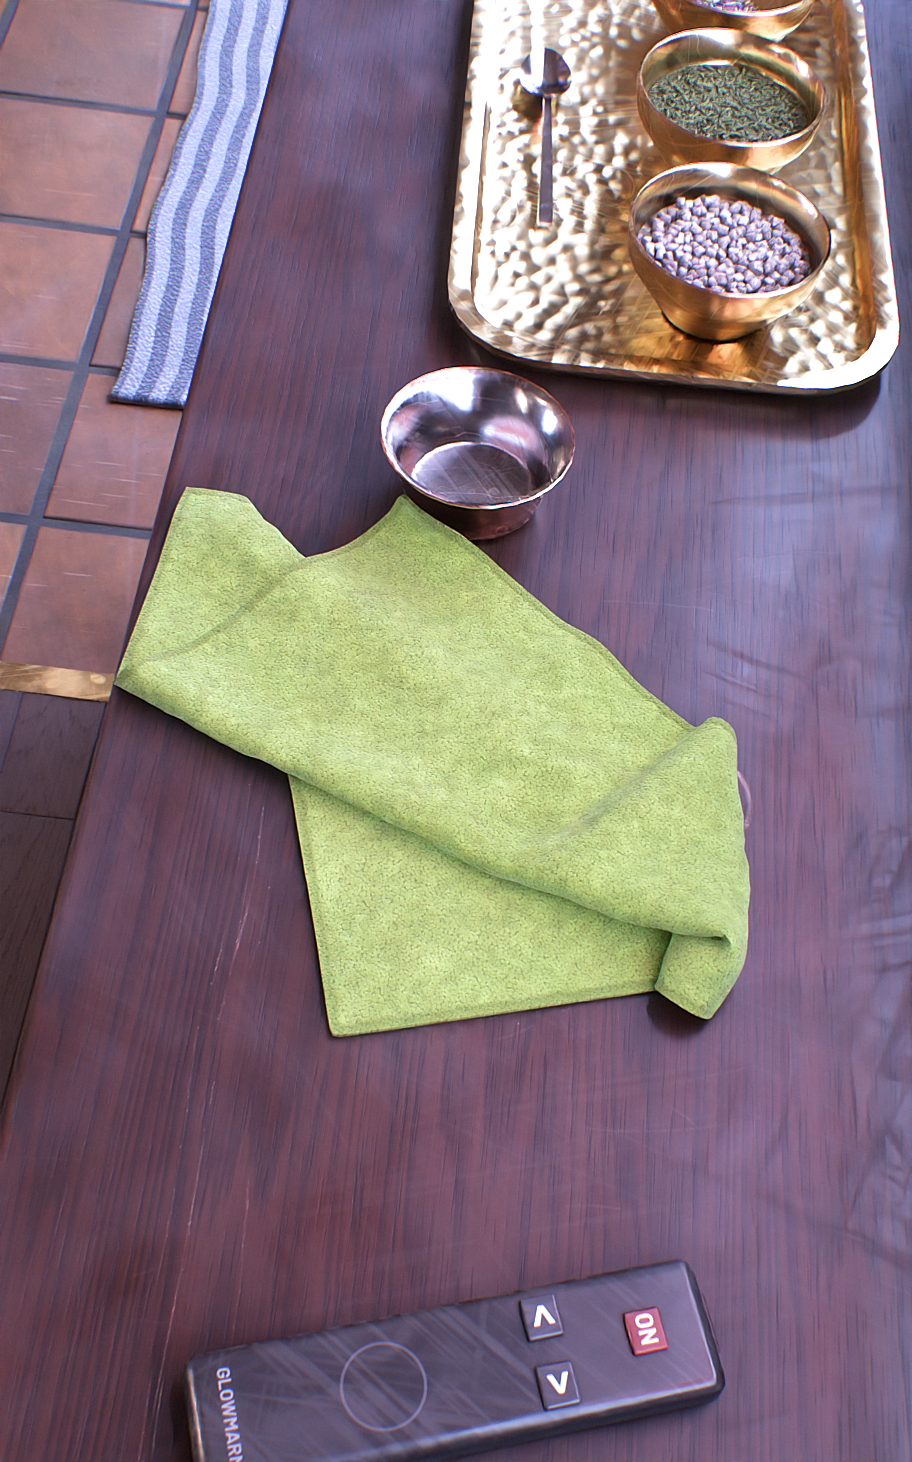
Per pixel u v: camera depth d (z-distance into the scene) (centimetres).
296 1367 58.8
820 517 84.2
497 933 70.1
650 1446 60.0
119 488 175.3
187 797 72.8
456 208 91.8
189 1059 66.4
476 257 91.8
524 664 77.5
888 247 92.8
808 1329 62.6
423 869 71.5
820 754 76.5
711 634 79.7
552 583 80.7
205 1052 66.6
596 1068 67.5
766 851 73.6
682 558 82.1
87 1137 64.4
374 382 86.9
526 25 103.6
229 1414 57.8
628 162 97.4
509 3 104.7
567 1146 65.7
